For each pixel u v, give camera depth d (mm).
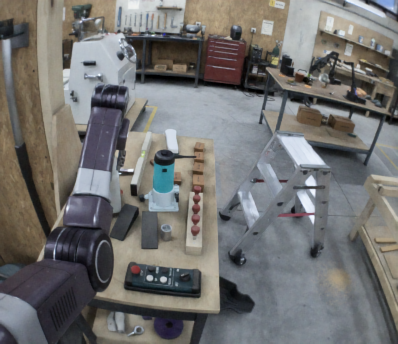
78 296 284
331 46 4676
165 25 4423
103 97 480
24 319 171
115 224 805
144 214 837
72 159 901
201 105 4018
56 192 804
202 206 888
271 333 1332
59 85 743
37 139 778
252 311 1458
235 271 1705
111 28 4576
